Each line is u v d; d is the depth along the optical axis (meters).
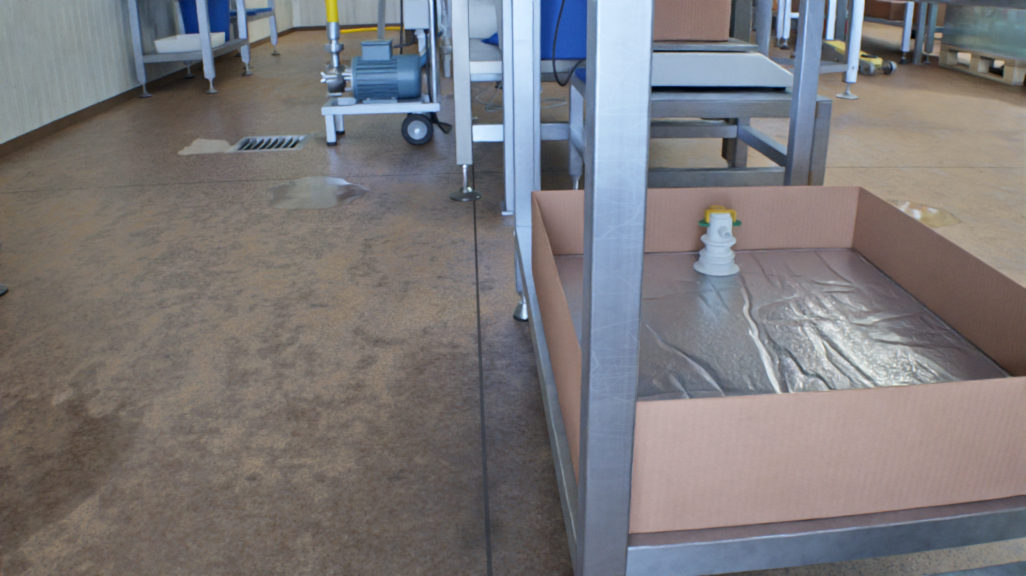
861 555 0.581
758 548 0.568
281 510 0.843
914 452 0.567
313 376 1.123
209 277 1.478
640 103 0.408
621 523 0.510
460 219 1.802
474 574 0.756
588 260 0.446
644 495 0.558
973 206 1.920
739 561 0.571
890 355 0.763
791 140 1.232
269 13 5.056
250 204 1.930
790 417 0.544
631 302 0.450
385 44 2.493
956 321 0.830
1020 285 0.720
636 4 0.389
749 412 0.539
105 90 3.366
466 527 0.822
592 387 0.469
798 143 1.222
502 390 1.088
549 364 0.816
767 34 3.055
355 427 1.000
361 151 2.458
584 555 0.518
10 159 2.496
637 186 0.425
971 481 0.584
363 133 2.719
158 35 3.988
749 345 0.787
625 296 0.449
